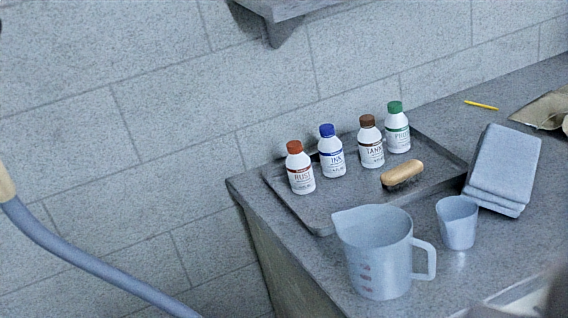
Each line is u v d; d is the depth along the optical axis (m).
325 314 1.227
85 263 0.893
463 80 1.589
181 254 1.479
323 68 1.396
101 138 1.255
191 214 1.436
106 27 1.154
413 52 1.479
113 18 1.152
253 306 1.663
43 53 1.130
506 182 1.146
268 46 1.307
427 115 1.519
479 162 1.180
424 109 1.545
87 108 1.213
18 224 0.830
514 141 1.249
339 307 1.043
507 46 1.596
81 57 1.162
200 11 1.215
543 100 1.481
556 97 1.484
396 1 1.391
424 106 1.558
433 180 1.291
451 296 1.024
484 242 1.118
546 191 1.210
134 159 1.308
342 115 1.481
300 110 1.424
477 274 1.056
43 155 1.222
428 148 1.390
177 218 1.425
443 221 1.183
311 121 1.452
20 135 1.184
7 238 1.274
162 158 1.335
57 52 1.139
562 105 1.451
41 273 1.346
